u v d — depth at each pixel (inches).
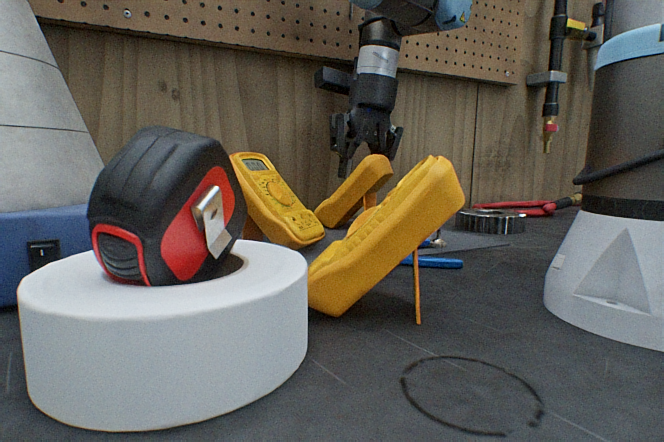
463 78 33.35
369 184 23.17
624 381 8.43
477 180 36.66
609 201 10.89
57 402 6.84
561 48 35.64
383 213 10.42
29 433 6.65
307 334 10.47
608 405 7.60
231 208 9.74
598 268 10.88
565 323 11.38
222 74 24.92
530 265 17.54
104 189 7.43
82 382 6.59
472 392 7.97
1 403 7.43
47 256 11.57
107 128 22.47
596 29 37.83
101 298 7.19
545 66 38.67
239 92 25.56
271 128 26.89
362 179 23.12
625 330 10.14
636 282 10.19
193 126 24.58
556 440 6.64
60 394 6.78
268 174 19.72
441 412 7.33
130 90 22.72
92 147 15.45
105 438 6.55
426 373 8.65
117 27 21.13
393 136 26.08
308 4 25.77
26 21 13.68
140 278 8.15
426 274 15.99
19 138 12.33
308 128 28.14
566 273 11.66
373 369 8.79
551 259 18.64
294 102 27.37
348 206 24.02
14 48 12.88
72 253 12.07
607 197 11.00
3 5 12.93
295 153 27.96
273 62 26.29
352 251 10.59
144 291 7.58
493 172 37.48
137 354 6.48
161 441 6.50
